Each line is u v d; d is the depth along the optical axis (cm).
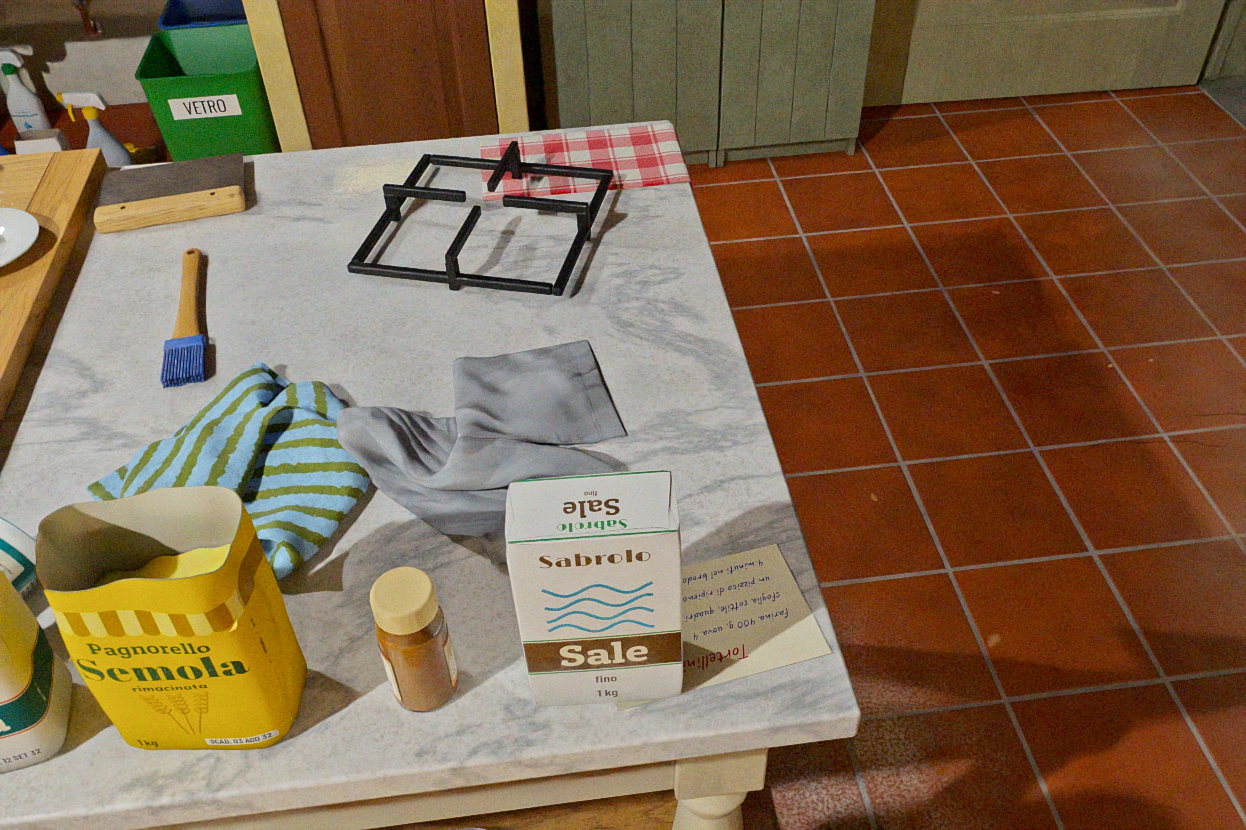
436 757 69.3
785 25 260.7
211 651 62.4
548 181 119.5
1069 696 168.9
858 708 71.2
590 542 60.7
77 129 289.7
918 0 287.7
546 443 89.8
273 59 235.8
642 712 71.3
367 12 231.7
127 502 64.3
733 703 71.6
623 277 106.4
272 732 68.9
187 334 100.0
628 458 88.3
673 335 99.7
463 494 85.6
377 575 80.2
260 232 113.8
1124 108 304.3
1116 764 160.4
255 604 63.7
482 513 83.8
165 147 281.4
